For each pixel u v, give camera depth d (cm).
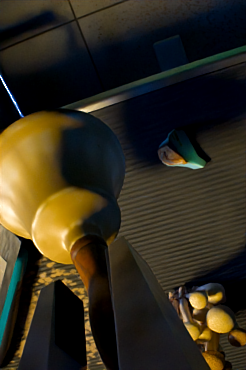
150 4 87.1
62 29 90.7
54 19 90.1
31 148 24.2
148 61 91.7
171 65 85.8
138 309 13.2
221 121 31.9
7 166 24.5
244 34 87.4
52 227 22.0
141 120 32.5
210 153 33.0
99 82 94.4
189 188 34.2
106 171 25.1
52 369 13.8
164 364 11.0
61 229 21.9
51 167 23.3
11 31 91.9
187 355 11.1
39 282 39.2
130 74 93.1
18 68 94.9
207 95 31.3
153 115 32.3
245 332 30.8
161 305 13.2
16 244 35.3
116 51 91.5
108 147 26.3
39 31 91.3
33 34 91.7
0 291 37.4
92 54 92.2
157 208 35.2
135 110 32.3
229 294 37.7
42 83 95.7
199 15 86.9
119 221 23.6
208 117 31.9
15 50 93.4
